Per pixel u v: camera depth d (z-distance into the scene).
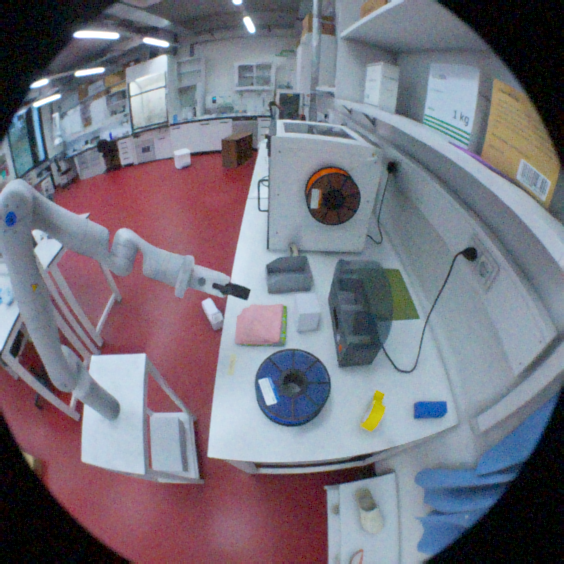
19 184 0.182
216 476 1.065
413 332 0.771
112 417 0.567
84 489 0.722
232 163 4.313
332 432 0.544
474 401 0.463
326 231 0.990
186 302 2.019
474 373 0.495
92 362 0.714
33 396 1.054
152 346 1.680
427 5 0.182
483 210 0.483
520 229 0.338
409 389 0.617
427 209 0.710
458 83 0.295
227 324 0.789
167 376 1.520
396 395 0.608
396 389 0.622
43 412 1.003
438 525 0.334
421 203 0.744
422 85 0.615
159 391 1.428
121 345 1.645
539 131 0.142
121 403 0.628
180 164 4.436
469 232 0.495
